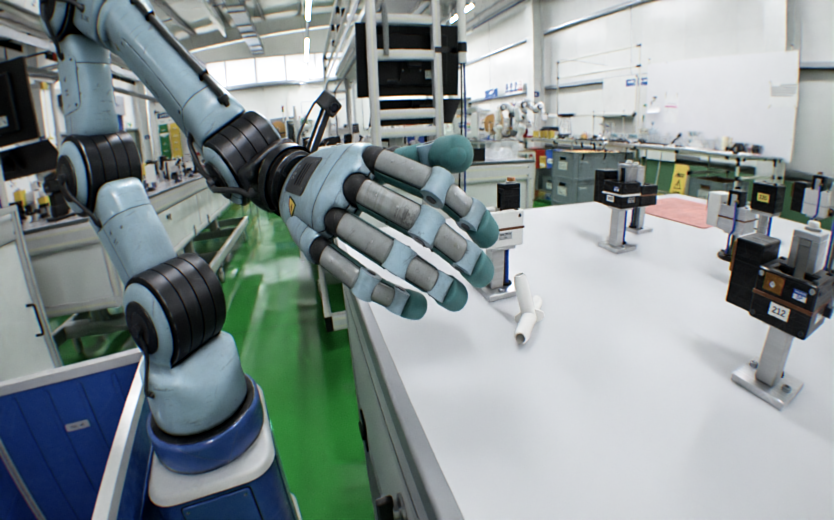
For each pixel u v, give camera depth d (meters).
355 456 1.311
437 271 0.243
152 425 0.481
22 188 2.594
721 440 0.178
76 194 0.414
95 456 0.660
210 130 0.348
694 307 0.333
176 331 0.429
